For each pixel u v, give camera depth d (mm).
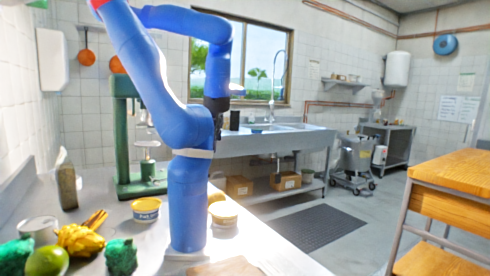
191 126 484
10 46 832
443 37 3674
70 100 1957
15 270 435
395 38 4370
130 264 481
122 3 545
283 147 2513
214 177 2466
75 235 504
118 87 791
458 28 3638
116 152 871
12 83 831
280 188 2717
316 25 3280
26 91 1003
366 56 4021
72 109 1978
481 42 3424
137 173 1028
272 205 2851
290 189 2793
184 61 2430
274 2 2849
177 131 479
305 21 3162
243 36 2799
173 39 2324
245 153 2275
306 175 2985
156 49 537
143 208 698
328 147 2968
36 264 409
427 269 1088
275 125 2958
